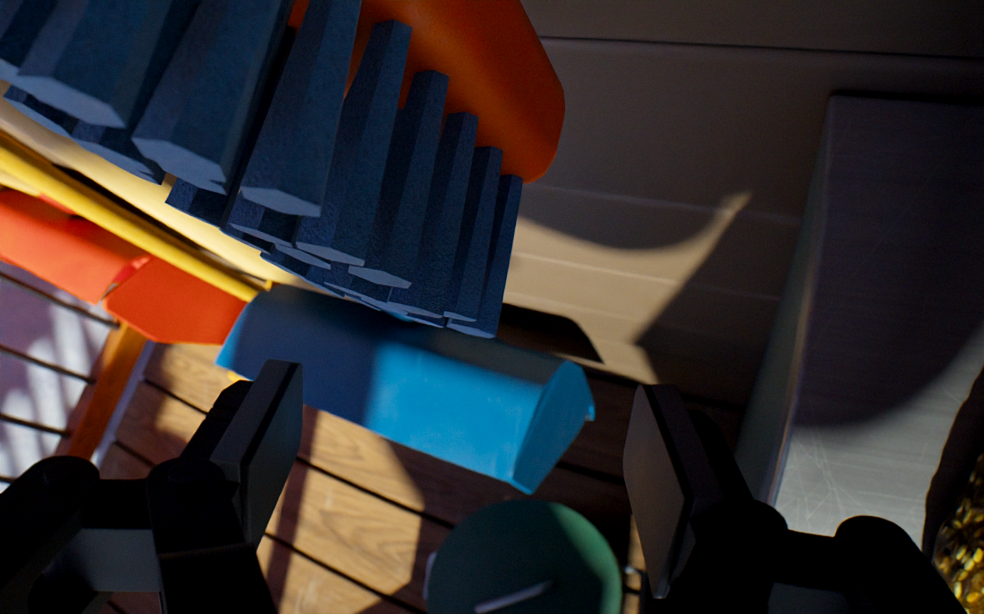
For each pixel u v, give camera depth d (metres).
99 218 0.667
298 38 0.112
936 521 0.116
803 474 0.146
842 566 0.062
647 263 0.425
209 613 0.064
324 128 0.103
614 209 0.367
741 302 0.423
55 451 1.175
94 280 0.758
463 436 0.555
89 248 0.806
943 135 0.169
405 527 0.946
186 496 0.091
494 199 0.164
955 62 0.164
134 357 1.282
